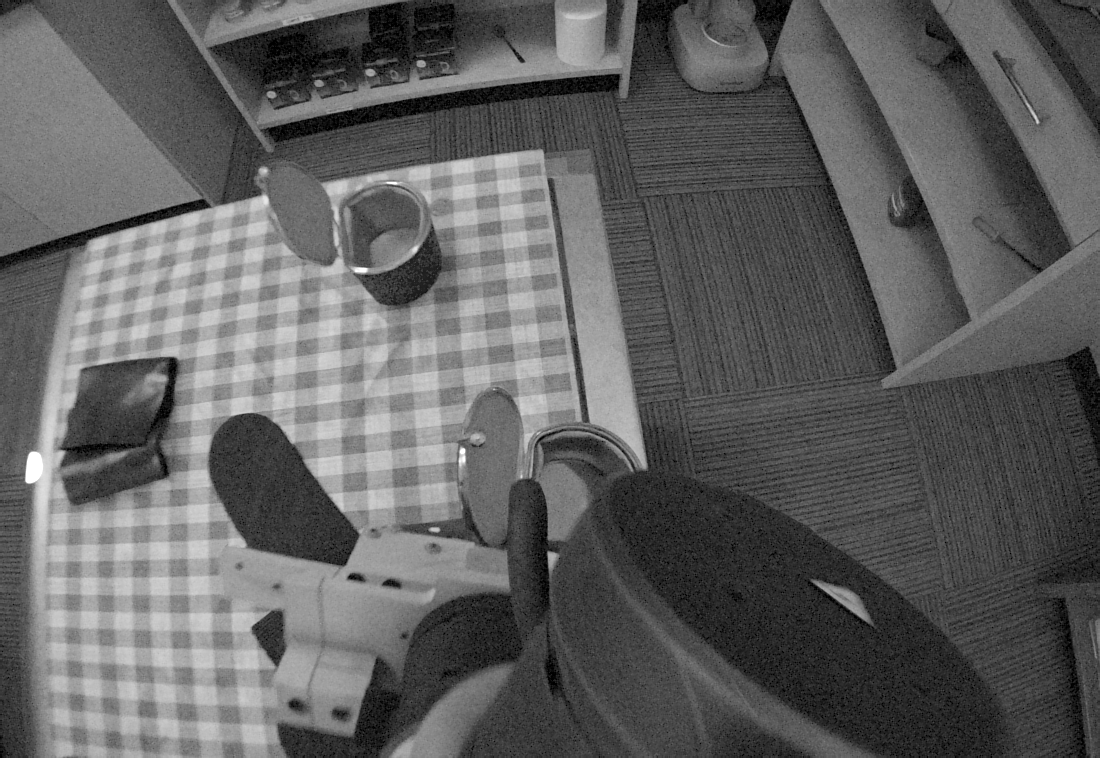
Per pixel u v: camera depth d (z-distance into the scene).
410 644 0.164
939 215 1.069
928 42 1.152
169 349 0.429
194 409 0.412
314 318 0.434
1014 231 1.058
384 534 0.199
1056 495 1.279
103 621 0.357
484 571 0.173
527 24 1.655
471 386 0.414
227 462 0.396
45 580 0.366
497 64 1.595
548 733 0.055
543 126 1.670
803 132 1.660
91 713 0.333
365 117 1.673
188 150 1.430
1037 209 1.079
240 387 0.417
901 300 1.355
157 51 1.249
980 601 1.204
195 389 0.417
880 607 0.070
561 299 0.434
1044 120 0.726
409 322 0.431
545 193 0.466
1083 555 1.221
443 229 0.457
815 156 1.629
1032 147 0.767
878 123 1.548
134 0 1.124
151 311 0.441
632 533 0.059
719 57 1.604
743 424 1.369
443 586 0.165
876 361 1.414
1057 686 1.115
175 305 0.442
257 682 0.347
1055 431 1.336
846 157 1.502
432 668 0.140
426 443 0.401
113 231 1.609
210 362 0.424
